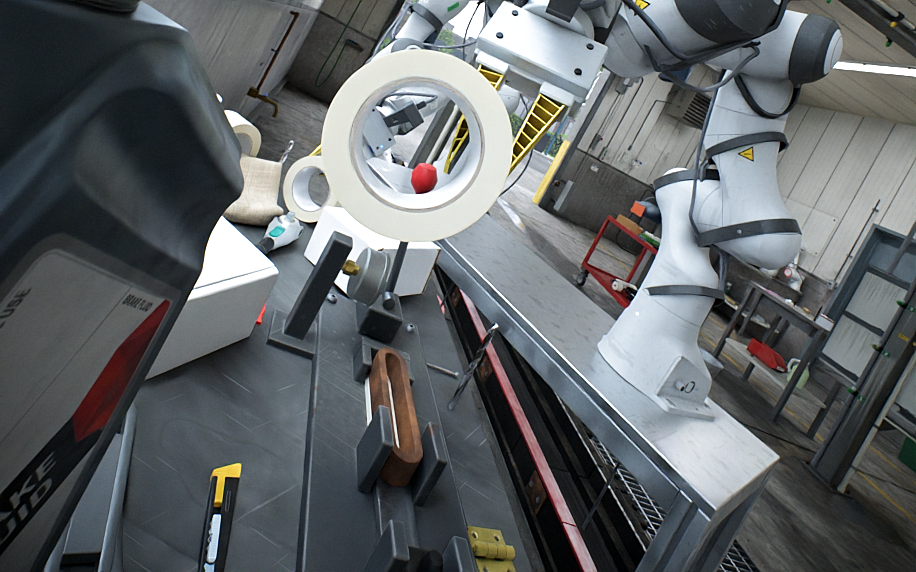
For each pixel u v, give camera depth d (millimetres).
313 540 338
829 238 6598
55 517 198
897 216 6037
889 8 2789
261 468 384
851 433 3280
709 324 6146
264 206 742
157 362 407
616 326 893
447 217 283
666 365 806
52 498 187
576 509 1796
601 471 1970
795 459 3391
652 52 466
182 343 424
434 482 405
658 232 5539
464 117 347
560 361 784
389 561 310
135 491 324
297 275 674
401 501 393
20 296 118
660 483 641
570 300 1078
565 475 1945
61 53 107
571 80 367
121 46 122
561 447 2136
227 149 180
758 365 4156
